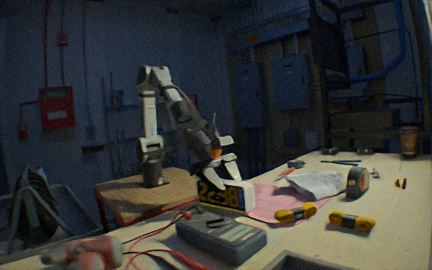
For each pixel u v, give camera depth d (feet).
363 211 1.589
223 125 13.893
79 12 8.178
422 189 1.712
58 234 2.355
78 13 8.153
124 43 9.688
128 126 9.926
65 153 8.046
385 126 3.600
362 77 4.601
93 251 1.112
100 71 8.997
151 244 1.495
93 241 1.169
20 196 1.739
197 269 1.176
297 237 1.414
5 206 3.174
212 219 1.469
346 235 1.325
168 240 1.544
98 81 8.955
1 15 6.011
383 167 2.553
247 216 1.814
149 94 2.710
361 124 3.906
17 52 6.627
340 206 1.755
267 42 10.917
